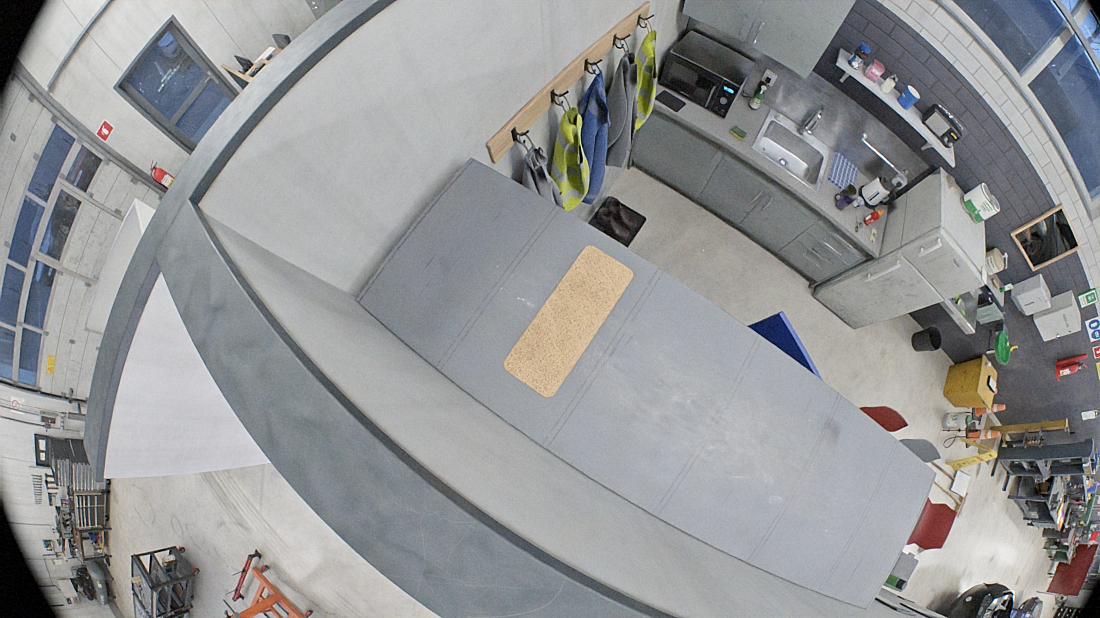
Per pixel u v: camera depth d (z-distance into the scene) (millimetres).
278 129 449
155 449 399
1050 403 1326
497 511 310
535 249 876
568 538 344
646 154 2665
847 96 1624
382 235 884
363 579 2116
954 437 2104
